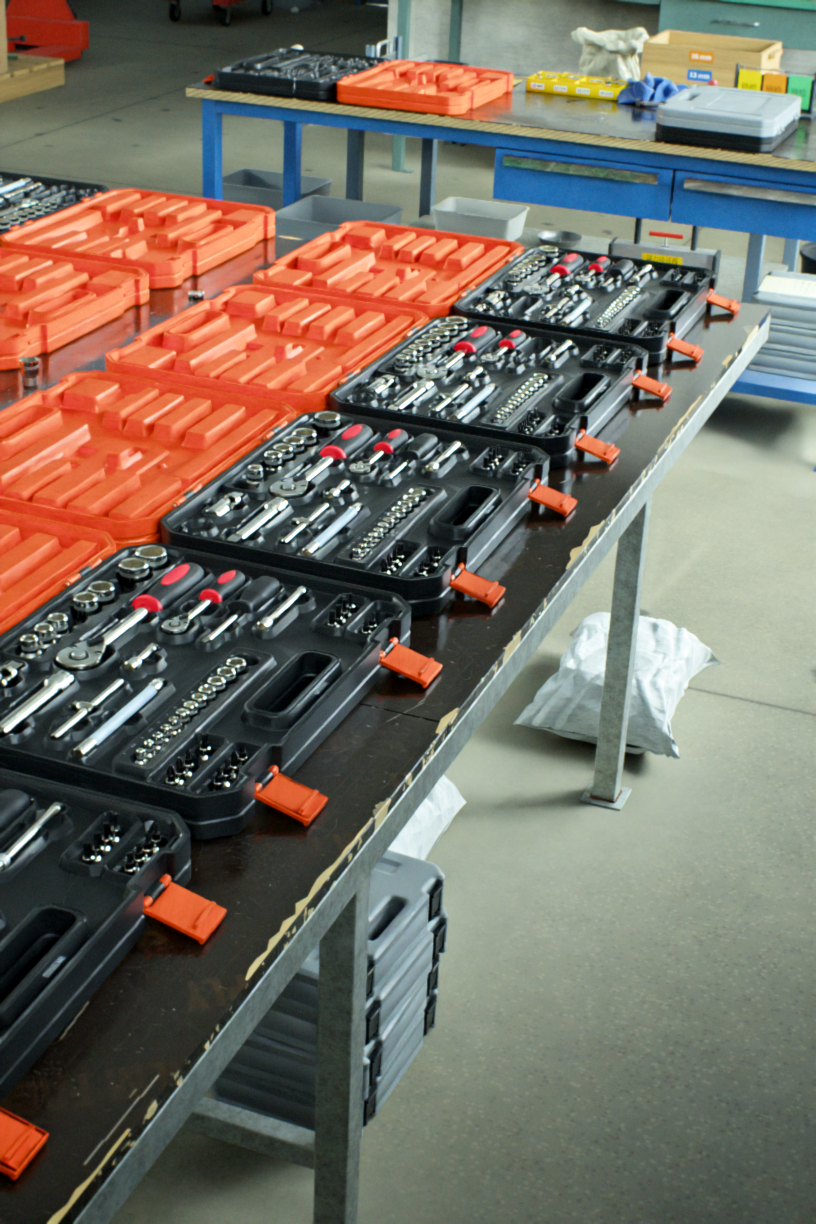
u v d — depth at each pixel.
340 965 1.872
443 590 1.937
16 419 2.298
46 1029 1.274
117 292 2.814
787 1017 2.536
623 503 2.257
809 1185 2.240
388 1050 2.298
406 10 6.918
